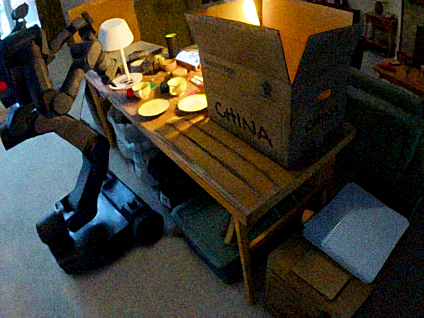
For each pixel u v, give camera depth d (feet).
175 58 5.123
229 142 3.097
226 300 4.167
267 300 3.625
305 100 2.359
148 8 7.989
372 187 3.637
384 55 11.076
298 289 2.687
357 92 3.386
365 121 3.266
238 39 2.269
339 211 3.067
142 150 5.600
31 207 6.211
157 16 8.267
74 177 6.907
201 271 4.630
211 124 3.399
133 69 5.120
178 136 3.295
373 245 2.637
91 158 4.334
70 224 4.397
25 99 3.118
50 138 8.655
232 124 3.182
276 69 2.155
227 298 4.193
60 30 10.298
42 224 4.211
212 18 2.329
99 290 4.443
